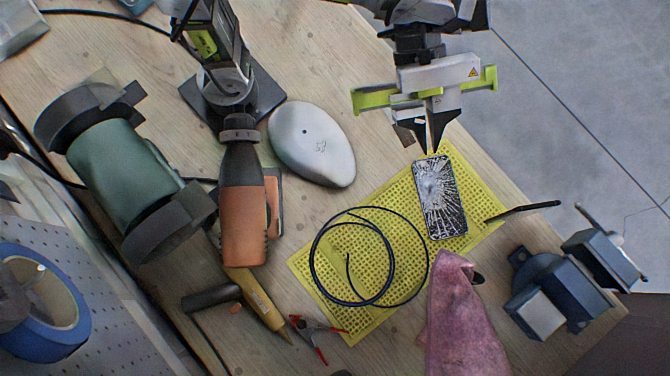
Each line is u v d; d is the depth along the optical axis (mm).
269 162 921
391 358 864
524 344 869
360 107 659
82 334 453
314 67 952
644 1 1908
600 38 1882
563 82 1853
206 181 908
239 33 747
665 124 1827
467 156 924
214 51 684
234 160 646
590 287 764
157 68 951
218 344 867
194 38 649
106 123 768
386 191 910
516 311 799
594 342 869
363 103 655
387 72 951
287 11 971
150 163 771
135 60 954
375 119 935
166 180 772
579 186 1788
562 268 771
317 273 885
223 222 646
